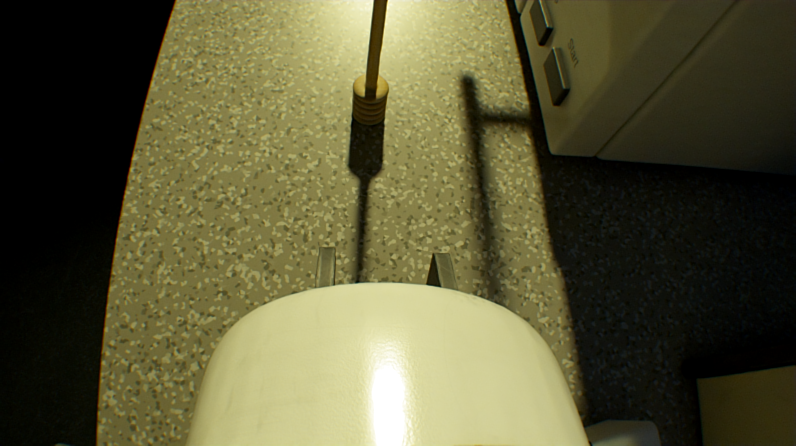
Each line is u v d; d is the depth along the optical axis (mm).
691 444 218
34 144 1218
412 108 277
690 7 143
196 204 243
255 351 73
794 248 271
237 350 76
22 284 1068
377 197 254
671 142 237
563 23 229
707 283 254
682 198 274
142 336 216
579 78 216
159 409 204
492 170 267
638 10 161
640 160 258
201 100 267
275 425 60
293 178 254
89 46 1193
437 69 290
